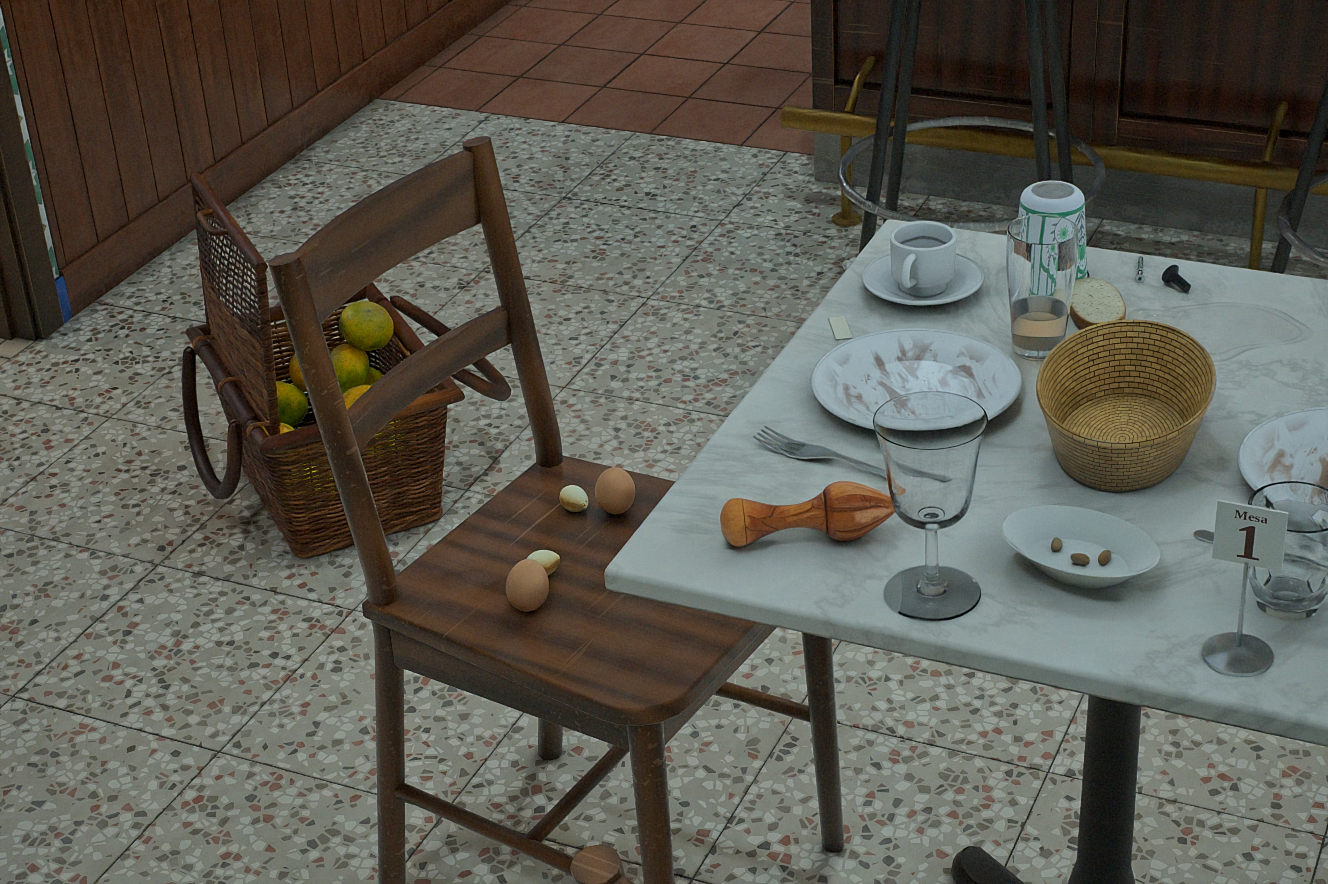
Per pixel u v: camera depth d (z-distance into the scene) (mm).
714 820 2620
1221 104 3769
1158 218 3920
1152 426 1911
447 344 2336
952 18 3898
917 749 2713
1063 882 2496
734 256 3918
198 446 3244
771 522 1776
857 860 2546
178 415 3532
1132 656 1639
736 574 1759
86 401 3589
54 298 3788
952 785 2651
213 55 4114
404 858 2470
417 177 2264
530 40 4908
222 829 2654
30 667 2961
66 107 3752
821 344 2081
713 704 2812
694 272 3872
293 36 4347
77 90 3771
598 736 2163
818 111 3928
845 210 4000
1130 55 3794
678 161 4291
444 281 3895
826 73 4046
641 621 2206
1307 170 3297
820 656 2404
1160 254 3835
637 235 4014
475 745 2766
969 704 2784
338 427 2164
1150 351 1950
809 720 2471
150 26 3925
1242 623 1615
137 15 3886
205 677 2921
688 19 4968
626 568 1775
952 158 4032
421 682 2886
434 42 4842
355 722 2820
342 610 3037
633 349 3641
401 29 4720
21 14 3608
